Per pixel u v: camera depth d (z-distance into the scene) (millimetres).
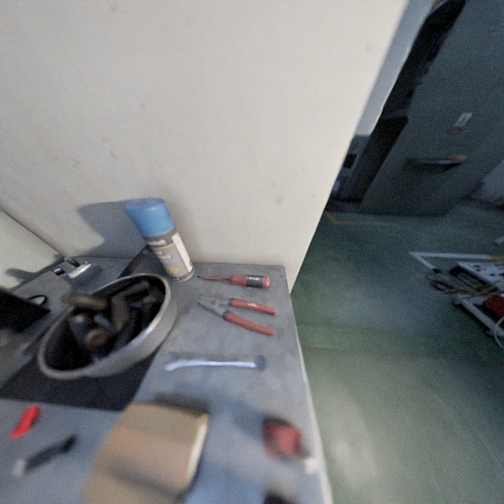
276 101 171
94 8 136
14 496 129
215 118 185
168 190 259
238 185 243
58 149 225
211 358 208
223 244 344
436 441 623
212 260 389
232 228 308
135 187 259
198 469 139
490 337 952
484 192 3298
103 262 388
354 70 151
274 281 334
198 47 148
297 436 130
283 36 140
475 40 1394
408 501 517
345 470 567
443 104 1699
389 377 795
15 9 140
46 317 263
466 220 2487
